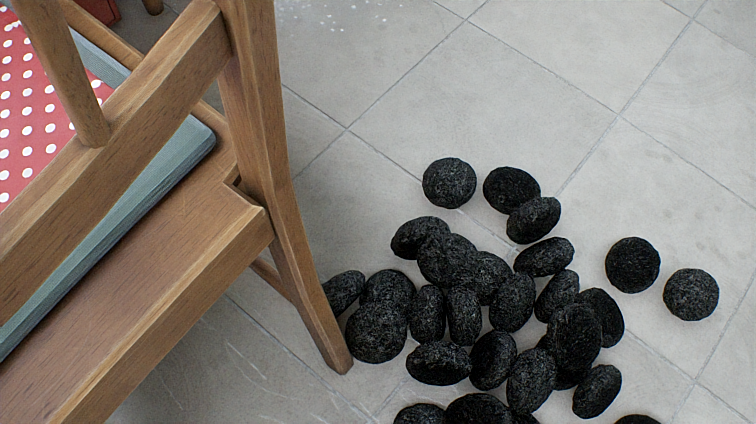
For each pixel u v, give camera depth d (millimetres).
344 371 862
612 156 1044
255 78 342
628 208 999
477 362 839
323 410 851
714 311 921
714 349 896
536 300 897
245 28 304
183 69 288
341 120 1065
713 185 1023
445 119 1070
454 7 1190
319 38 1148
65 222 261
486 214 990
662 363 885
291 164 1025
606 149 1050
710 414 850
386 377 874
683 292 893
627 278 903
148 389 857
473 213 991
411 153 1038
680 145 1058
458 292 842
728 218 995
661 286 939
